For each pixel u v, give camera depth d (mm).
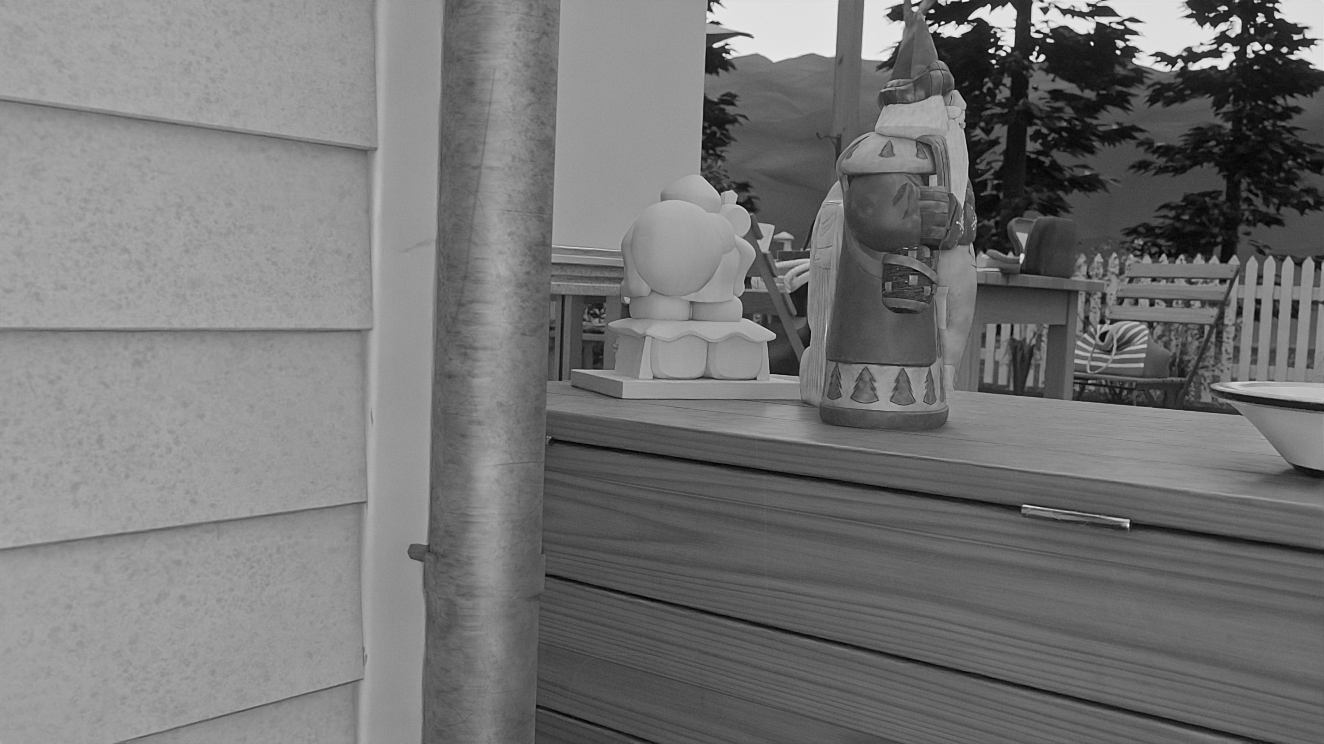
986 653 744
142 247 627
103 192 612
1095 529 703
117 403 627
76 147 602
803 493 819
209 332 666
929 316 926
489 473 693
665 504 889
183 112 636
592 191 1789
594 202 1793
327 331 724
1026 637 729
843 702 805
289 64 684
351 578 745
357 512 749
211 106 648
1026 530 727
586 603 937
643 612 904
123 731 635
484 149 681
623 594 919
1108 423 1027
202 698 669
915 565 771
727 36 6583
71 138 600
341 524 740
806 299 2826
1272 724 649
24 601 598
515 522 701
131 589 640
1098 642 703
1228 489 674
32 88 577
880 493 785
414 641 779
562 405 987
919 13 931
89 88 598
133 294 623
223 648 679
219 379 671
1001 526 737
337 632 737
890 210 884
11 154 579
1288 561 643
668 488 887
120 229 619
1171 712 680
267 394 693
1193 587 671
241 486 680
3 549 585
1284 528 641
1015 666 734
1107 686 701
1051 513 708
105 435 622
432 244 767
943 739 763
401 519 764
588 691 938
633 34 1831
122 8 611
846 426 921
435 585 704
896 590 780
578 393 1102
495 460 693
